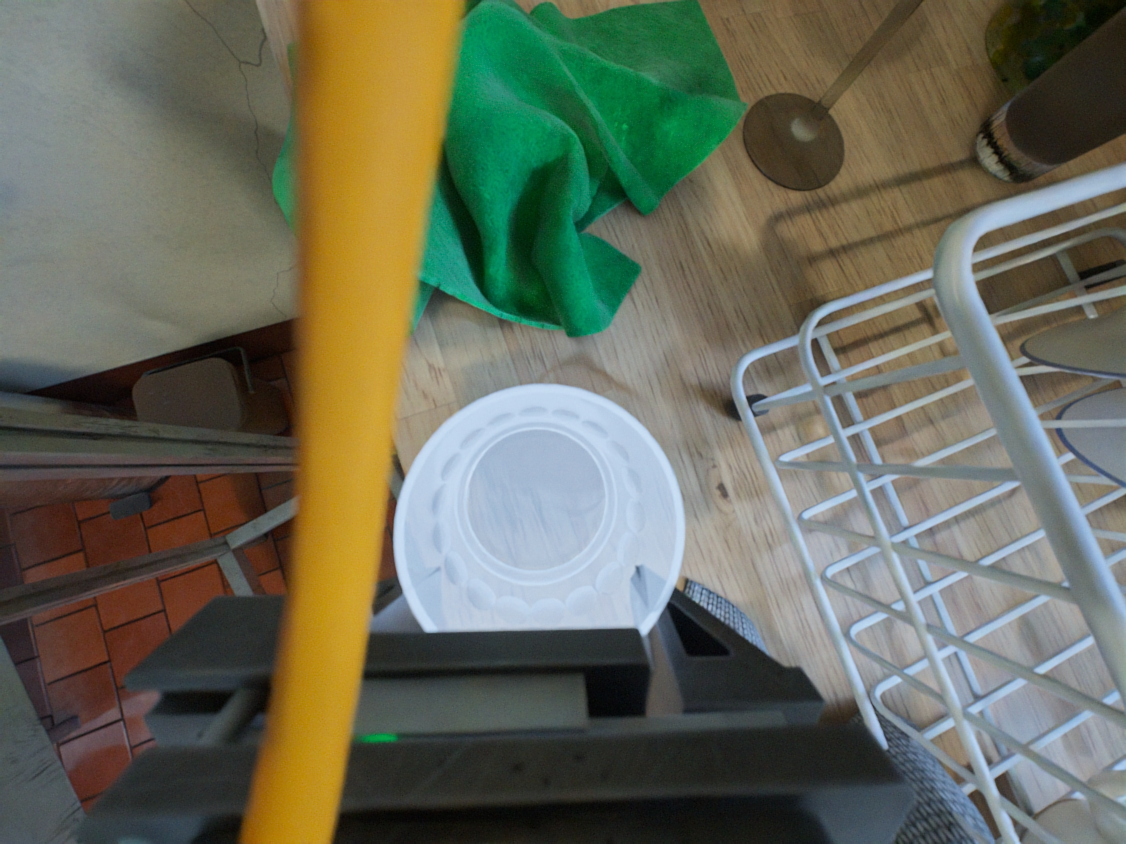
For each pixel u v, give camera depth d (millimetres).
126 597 929
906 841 137
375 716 53
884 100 247
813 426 209
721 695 77
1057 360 164
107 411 853
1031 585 87
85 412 801
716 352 208
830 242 227
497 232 170
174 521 964
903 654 197
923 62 255
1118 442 165
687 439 199
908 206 237
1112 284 248
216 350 929
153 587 939
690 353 206
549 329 181
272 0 207
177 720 60
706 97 180
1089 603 77
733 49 238
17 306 609
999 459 219
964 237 82
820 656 191
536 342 197
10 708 185
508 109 152
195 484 982
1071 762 199
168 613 934
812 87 241
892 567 124
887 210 235
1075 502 76
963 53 261
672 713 82
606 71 177
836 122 240
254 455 456
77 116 407
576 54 174
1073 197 89
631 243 211
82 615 913
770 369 210
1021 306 207
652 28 230
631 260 207
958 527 210
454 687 57
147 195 514
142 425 337
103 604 922
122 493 895
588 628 65
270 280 758
